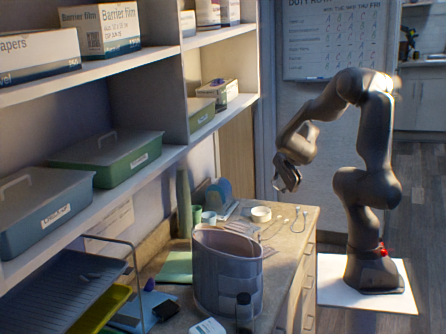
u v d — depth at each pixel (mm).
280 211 2169
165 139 1494
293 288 1817
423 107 5721
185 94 1419
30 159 1240
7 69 848
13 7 1160
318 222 3767
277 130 3684
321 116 1785
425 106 5708
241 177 3660
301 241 1893
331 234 3742
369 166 1559
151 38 1405
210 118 1724
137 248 1766
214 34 1645
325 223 3743
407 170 5076
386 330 2797
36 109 1249
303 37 3366
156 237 1896
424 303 2999
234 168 3662
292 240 1907
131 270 1169
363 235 1630
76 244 1457
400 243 3694
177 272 1755
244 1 2032
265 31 3278
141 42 1425
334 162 3557
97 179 1164
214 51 2165
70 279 1153
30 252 897
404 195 4500
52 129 1310
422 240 3709
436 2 5834
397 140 6025
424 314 2903
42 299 1085
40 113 1264
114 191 1152
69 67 992
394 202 1529
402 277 1719
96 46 1158
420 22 5964
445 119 5657
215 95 1924
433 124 5730
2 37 833
